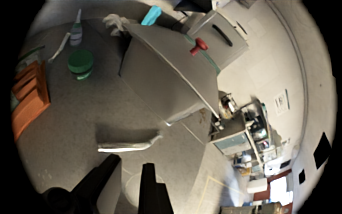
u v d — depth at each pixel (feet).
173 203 0.314
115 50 0.568
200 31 0.887
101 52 0.474
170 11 1.577
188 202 2.557
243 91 4.664
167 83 0.384
